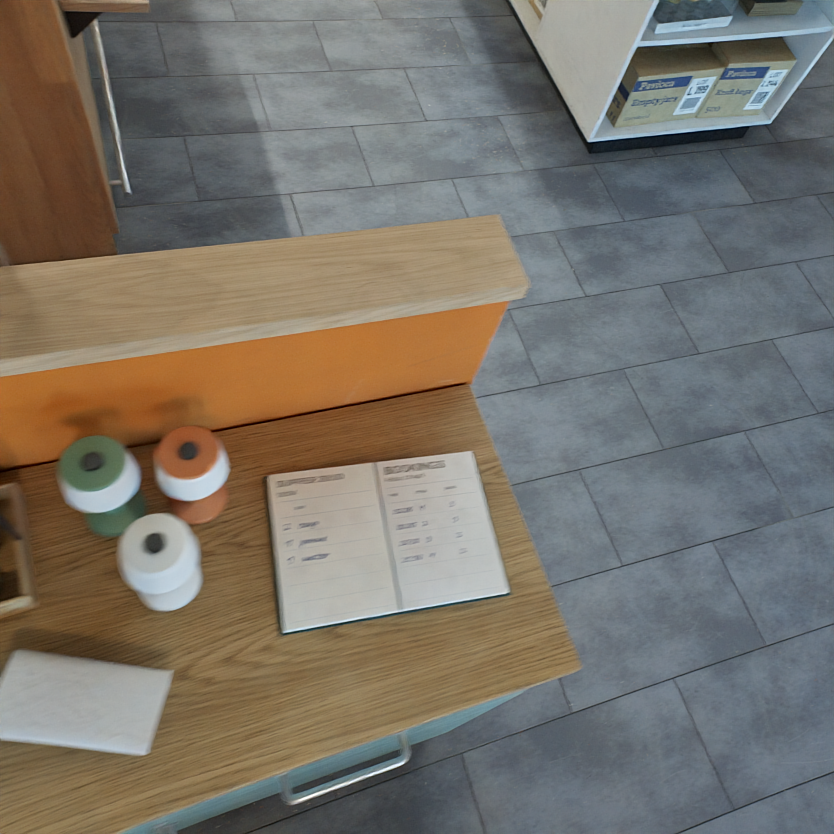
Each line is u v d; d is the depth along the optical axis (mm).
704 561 2066
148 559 768
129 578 784
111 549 912
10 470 950
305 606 908
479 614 954
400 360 1013
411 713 880
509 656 935
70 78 1706
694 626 1964
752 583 2059
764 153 3054
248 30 2845
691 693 1873
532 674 929
